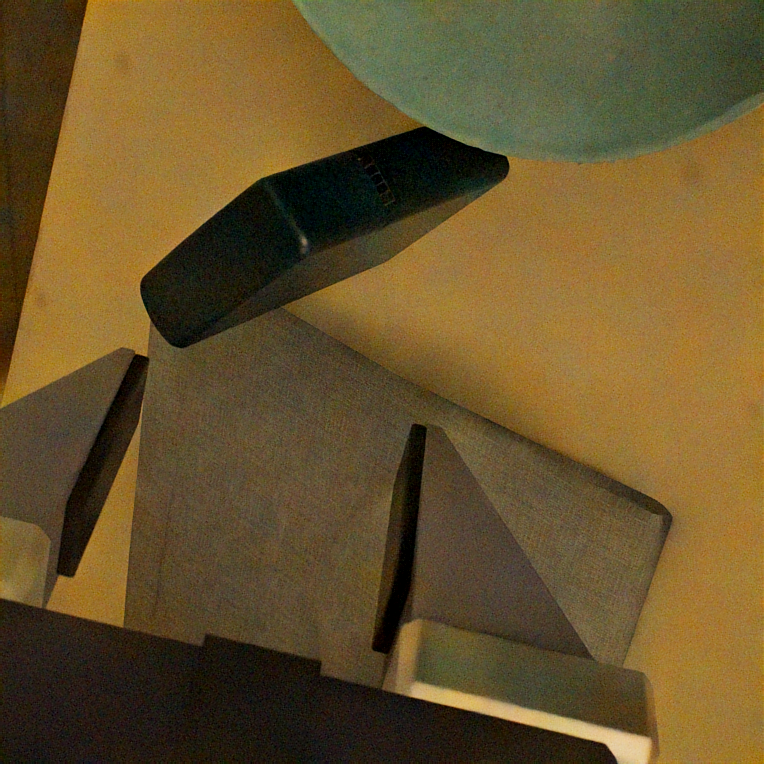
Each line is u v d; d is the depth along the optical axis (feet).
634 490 0.784
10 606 0.394
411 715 0.396
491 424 0.829
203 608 1.012
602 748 0.403
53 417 0.521
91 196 0.989
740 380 0.728
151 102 0.923
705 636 0.792
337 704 0.392
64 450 0.505
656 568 0.798
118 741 0.364
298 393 0.886
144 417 1.000
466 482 0.551
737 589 0.770
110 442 0.525
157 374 0.975
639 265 0.743
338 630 0.930
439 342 0.841
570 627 0.487
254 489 0.944
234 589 0.984
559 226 0.765
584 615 0.803
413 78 0.718
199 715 0.365
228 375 0.924
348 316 0.878
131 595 1.077
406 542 0.517
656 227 0.730
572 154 0.664
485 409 0.836
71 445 0.508
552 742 0.400
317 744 0.379
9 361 1.634
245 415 0.926
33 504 0.474
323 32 0.731
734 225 0.703
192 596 1.016
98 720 0.368
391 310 0.856
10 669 0.375
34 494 0.479
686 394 0.750
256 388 0.910
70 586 1.158
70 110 0.975
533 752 0.395
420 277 0.834
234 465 0.950
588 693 0.449
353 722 0.388
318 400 0.877
